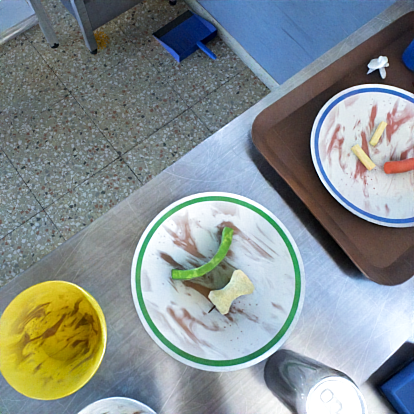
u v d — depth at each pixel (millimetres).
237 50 1640
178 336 447
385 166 524
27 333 456
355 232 508
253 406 451
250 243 491
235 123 563
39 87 1611
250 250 488
